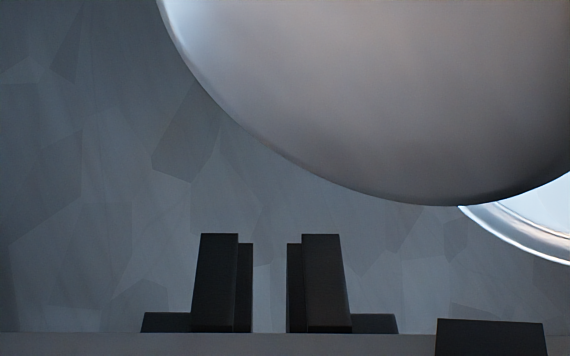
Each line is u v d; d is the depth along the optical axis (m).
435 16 0.085
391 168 0.094
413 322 0.314
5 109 0.215
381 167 0.094
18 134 0.219
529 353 0.143
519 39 0.084
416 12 0.086
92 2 0.227
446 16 0.085
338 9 0.088
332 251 0.216
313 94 0.093
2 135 0.216
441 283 0.321
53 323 0.234
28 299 0.228
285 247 0.282
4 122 0.216
